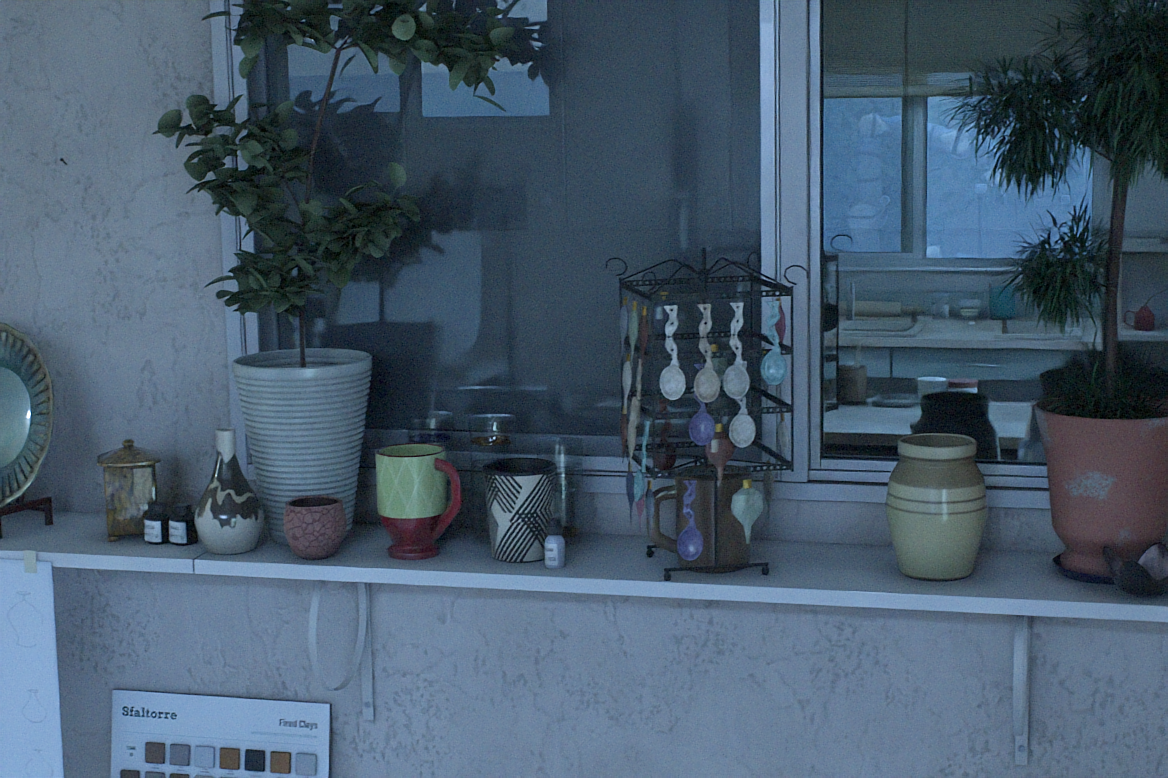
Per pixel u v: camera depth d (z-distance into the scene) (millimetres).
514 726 2649
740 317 2252
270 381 2460
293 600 2704
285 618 2711
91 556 2508
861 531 2483
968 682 2479
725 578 2327
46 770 2577
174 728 2766
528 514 2403
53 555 2522
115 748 2790
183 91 2622
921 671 2493
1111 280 2257
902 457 2295
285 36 2472
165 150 2642
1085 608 2194
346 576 2421
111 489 2562
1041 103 2174
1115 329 2267
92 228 2690
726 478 2329
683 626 2564
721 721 2574
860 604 2259
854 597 2260
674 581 2318
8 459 2640
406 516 2427
